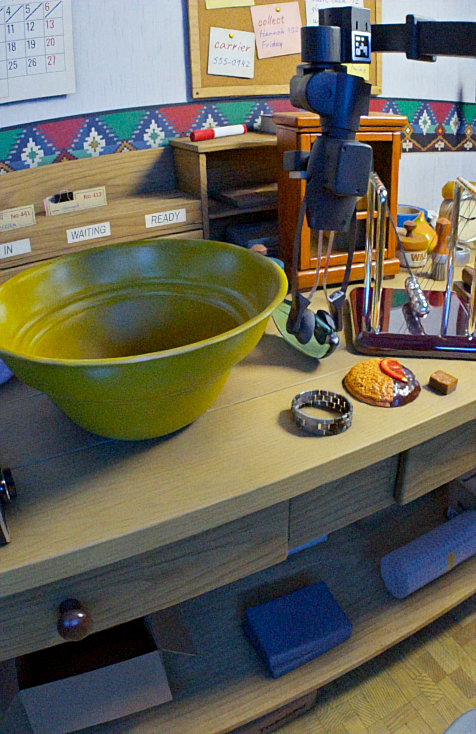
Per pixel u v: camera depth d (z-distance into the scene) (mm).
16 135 840
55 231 789
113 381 421
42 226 793
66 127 873
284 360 672
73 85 836
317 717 979
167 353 407
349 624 911
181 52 902
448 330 670
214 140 884
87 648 932
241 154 1013
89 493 474
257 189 991
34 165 875
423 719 944
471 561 1067
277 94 1014
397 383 581
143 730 793
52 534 429
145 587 492
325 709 994
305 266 843
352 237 617
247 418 567
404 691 1008
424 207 1293
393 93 1124
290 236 856
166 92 923
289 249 869
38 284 612
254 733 919
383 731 934
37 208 888
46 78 812
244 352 482
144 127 933
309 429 537
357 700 1004
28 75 798
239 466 500
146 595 497
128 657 917
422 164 1238
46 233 784
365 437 529
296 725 967
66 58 813
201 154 842
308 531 589
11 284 574
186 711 826
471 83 1206
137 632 966
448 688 997
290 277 866
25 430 562
